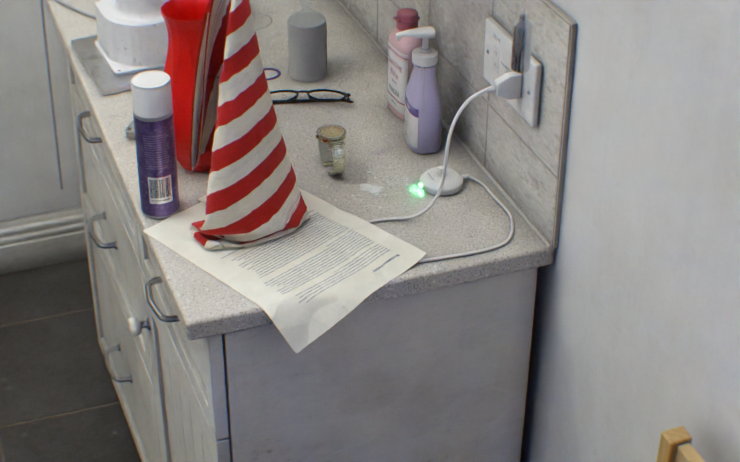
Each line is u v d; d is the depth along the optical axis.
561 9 1.679
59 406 2.852
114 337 2.669
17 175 3.139
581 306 1.781
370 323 1.788
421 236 1.832
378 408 1.867
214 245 1.792
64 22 2.363
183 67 1.867
